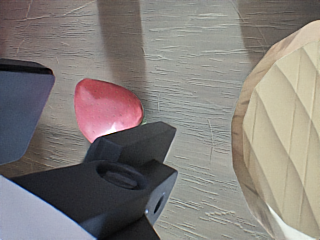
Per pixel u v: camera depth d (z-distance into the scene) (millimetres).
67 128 169
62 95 174
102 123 129
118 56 162
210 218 127
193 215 131
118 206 53
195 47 144
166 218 135
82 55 173
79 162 161
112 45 165
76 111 134
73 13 182
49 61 184
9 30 205
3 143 104
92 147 72
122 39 163
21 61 106
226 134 130
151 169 88
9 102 99
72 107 170
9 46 202
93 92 132
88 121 130
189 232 130
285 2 129
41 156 173
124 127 132
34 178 50
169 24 152
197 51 143
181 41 147
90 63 170
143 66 154
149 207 82
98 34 171
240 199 123
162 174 88
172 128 103
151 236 59
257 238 118
